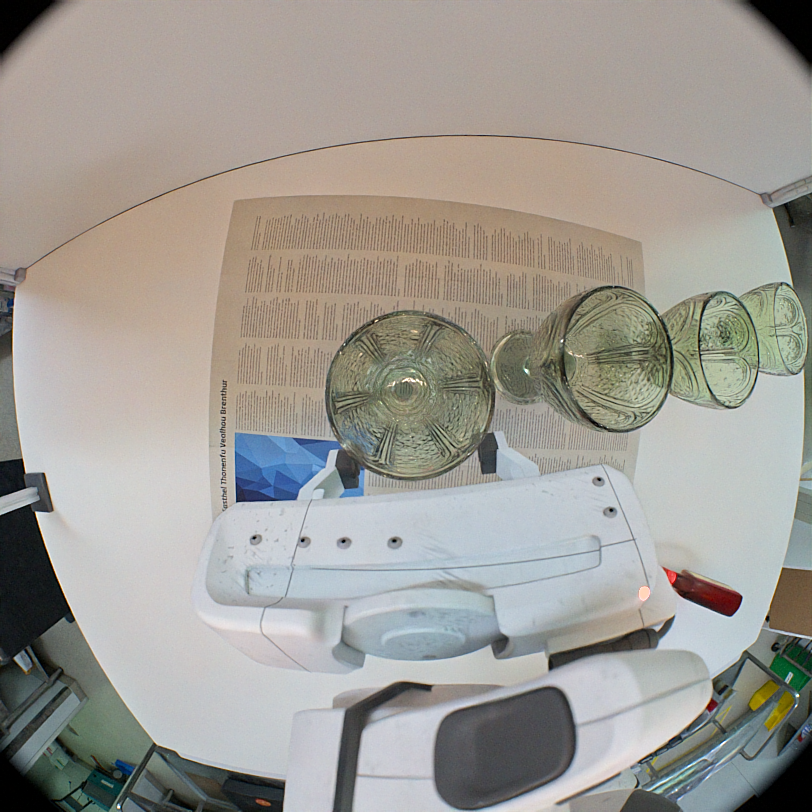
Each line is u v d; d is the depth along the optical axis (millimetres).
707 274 354
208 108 221
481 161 342
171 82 170
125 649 371
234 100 223
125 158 239
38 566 495
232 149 297
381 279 348
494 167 343
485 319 353
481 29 173
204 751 389
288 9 134
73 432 350
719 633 395
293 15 142
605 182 345
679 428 365
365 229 345
